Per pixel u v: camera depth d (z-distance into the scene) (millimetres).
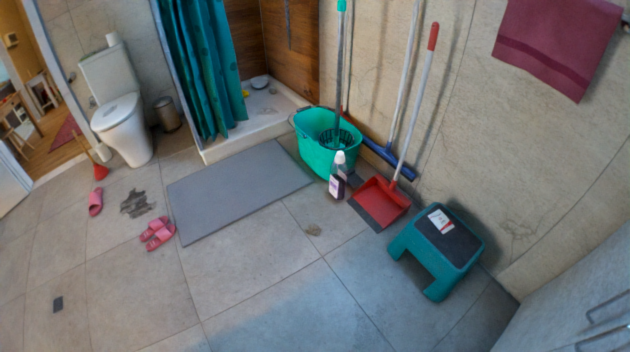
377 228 1127
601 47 241
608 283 255
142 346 739
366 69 1133
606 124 332
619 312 175
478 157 797
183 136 1753
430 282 920
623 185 317
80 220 1192
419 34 785
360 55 1120
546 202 587
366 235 1108
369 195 1273
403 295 894
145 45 1470
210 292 931
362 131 1392
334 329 821
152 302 882
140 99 1457
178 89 1108
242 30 1832
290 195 1299
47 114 2730
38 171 1603
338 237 1109
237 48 1917
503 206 761
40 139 2099
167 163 1535
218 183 1370
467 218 948
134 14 1272
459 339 732
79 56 1192
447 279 766
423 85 767
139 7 1261
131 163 1480
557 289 484
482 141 756
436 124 918
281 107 1810
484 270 921
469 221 943
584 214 458
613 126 313
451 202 1005
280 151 1540
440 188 1036
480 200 855
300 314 868
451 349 711
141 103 1454
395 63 960
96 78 1267
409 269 972
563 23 298
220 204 1260
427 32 752
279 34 1715
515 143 638
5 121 1706
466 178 884
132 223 1183
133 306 858
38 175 1558
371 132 1324
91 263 990
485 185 810
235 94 1354
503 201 755
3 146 1108
